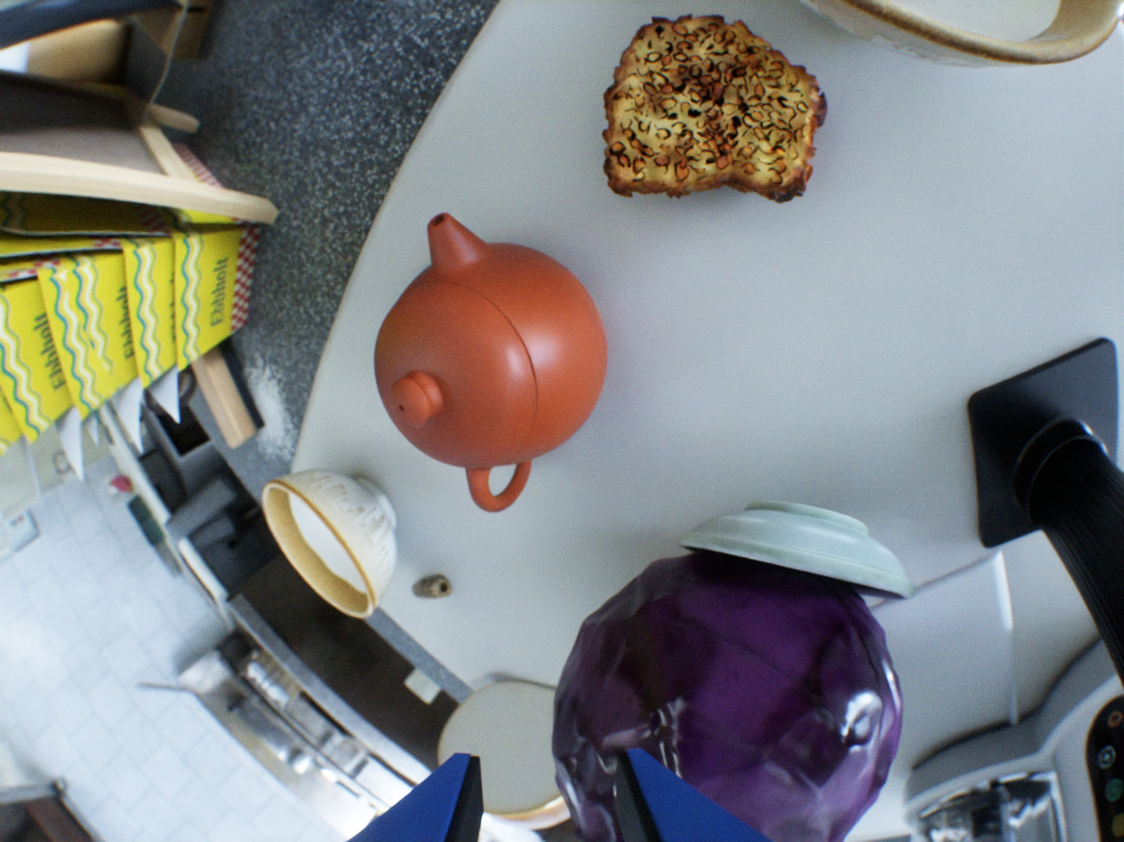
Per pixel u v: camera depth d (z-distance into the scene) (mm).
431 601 349
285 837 1105
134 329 192
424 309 123
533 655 318
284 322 281
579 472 212
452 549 294
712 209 132
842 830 70
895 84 79
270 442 381
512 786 251
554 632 288
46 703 754
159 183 141
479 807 65
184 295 218
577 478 215
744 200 125
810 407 147
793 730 82
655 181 117
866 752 76
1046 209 67
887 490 144
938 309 107
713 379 161
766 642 101
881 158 95
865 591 143
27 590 928
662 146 111
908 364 121
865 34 54
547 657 310
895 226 103
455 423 133
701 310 151
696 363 162
